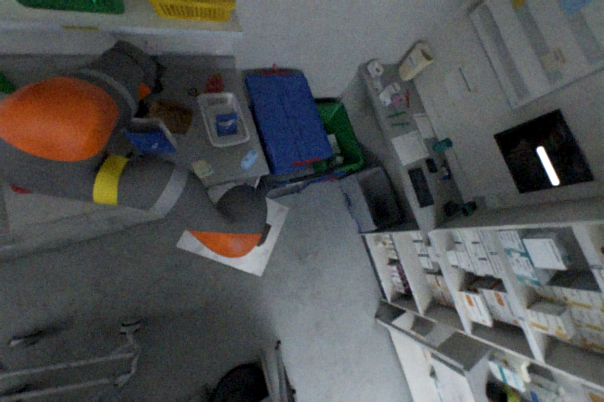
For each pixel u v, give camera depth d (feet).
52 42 2.352
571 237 3.546
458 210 4.554
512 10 3.442
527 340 3.773
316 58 4.137
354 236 7.150
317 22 3.364
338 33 3.716
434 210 4.559
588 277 3.327
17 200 2.331
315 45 3.810
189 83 3.291
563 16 3.012
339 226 7.033
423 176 4.571
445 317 5.069
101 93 1.333
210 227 1.718
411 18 3.933
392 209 6.851
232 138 3.333
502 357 4.096
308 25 3.364
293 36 3.472
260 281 5.802
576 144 3.119
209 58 3.292
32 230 2.833
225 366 5.107
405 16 3.838
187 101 3.219
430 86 5.002
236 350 5.257
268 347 5.519
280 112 3.802
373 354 6.475
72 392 4.153
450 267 4.534
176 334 4.914
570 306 3.279
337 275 6.628
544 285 3.496
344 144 5.884
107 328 4.528
